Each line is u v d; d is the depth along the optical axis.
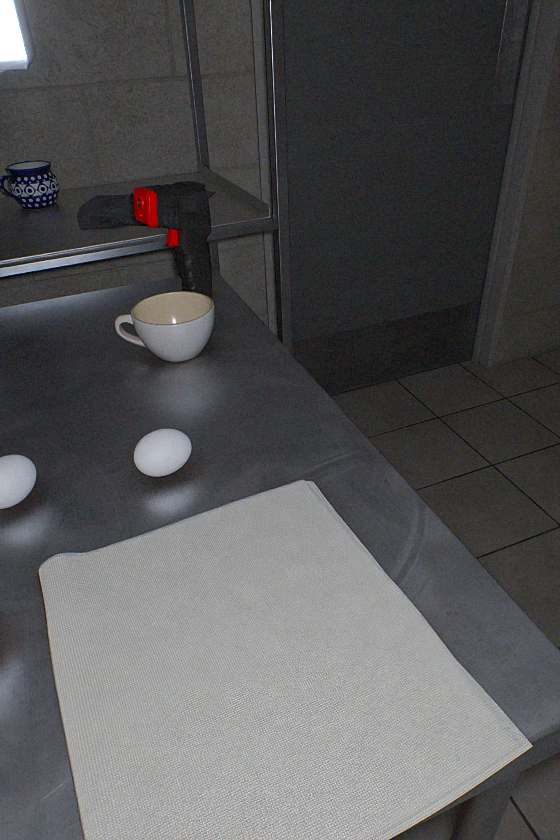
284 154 1.054
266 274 1.794
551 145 1.946
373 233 1.960
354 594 0.446
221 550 0.488
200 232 0.857
